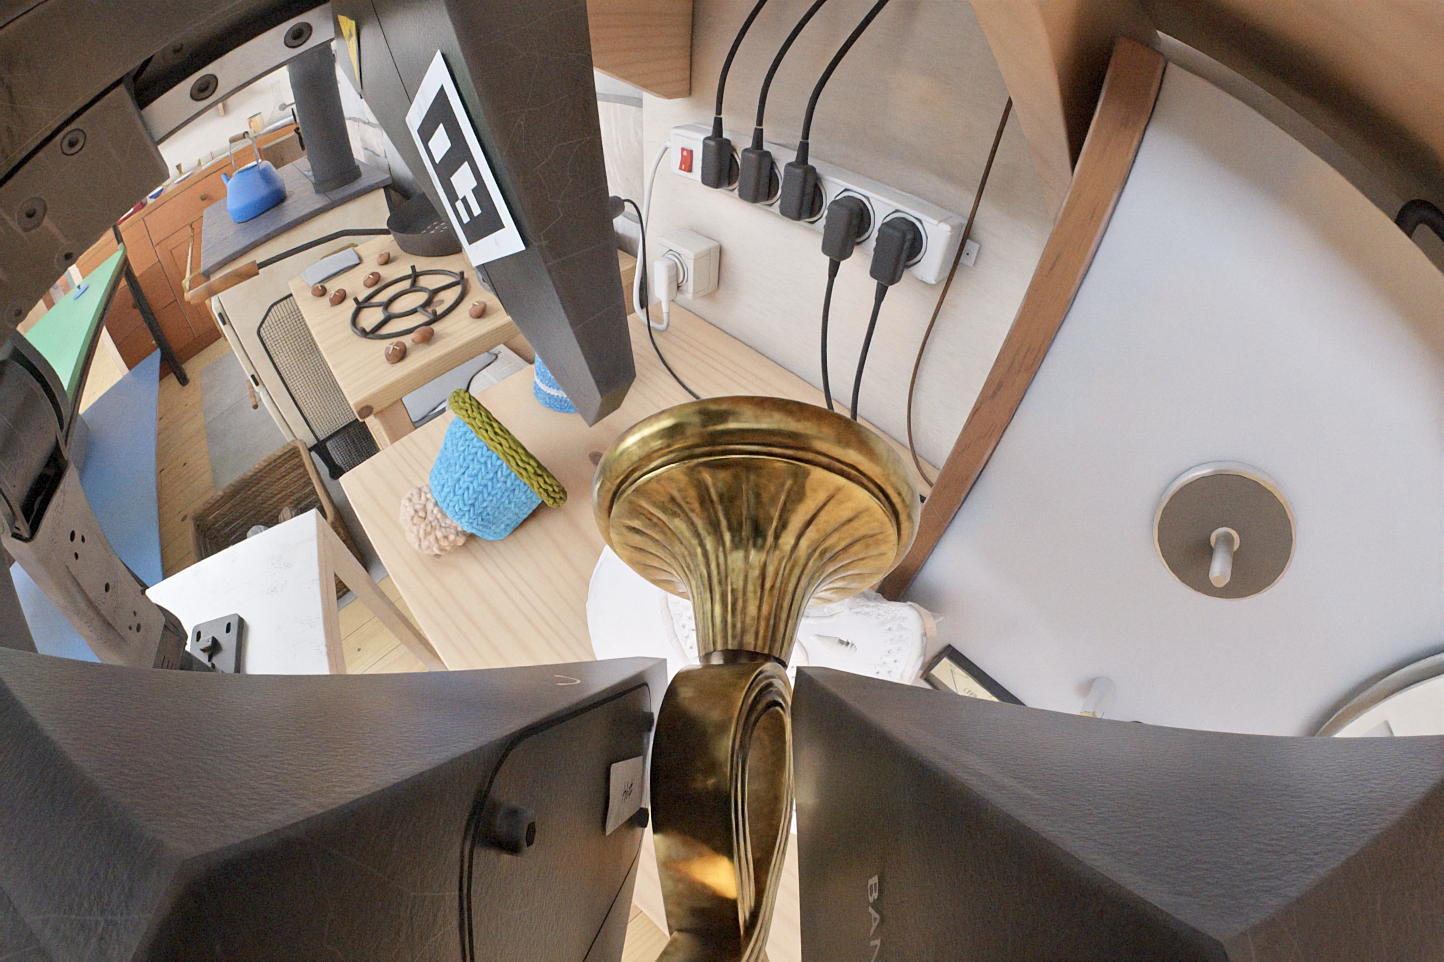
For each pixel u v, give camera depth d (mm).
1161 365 145
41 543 124
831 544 103
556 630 434
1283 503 124
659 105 549
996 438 208
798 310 600
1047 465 202
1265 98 165
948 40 309
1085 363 167
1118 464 176
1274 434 122
